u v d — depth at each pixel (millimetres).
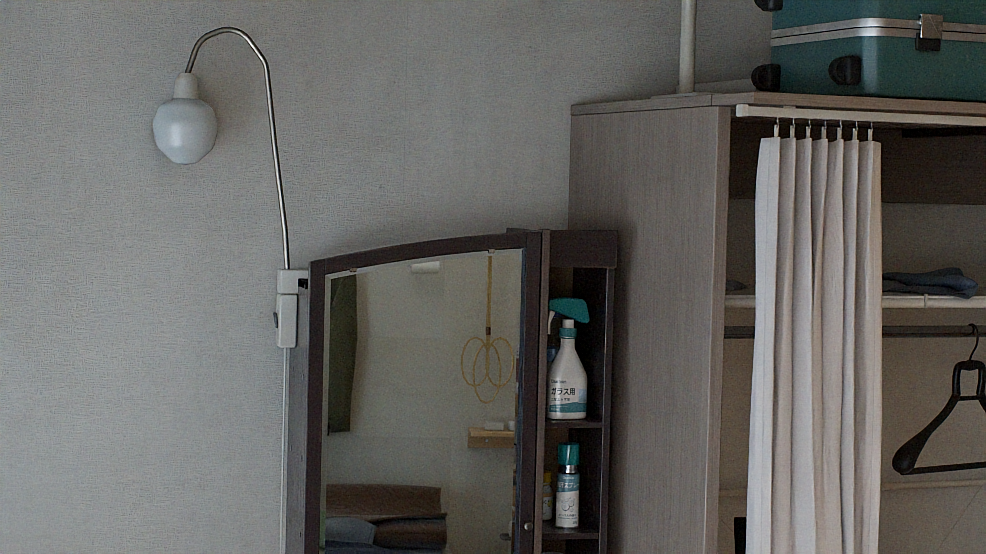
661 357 3463
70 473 3518
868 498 3300
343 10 3670
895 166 4121
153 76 3539
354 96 3687
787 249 3217
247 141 3612
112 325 3534
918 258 4193
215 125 3487
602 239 3527
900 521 4211
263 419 3652
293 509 3563
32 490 3494
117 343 3539
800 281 3243
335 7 3664
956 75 3343
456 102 3767
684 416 3378
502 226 3817
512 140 3816
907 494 4214
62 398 3506
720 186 3275
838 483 3265
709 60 3974
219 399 3617
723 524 4043
